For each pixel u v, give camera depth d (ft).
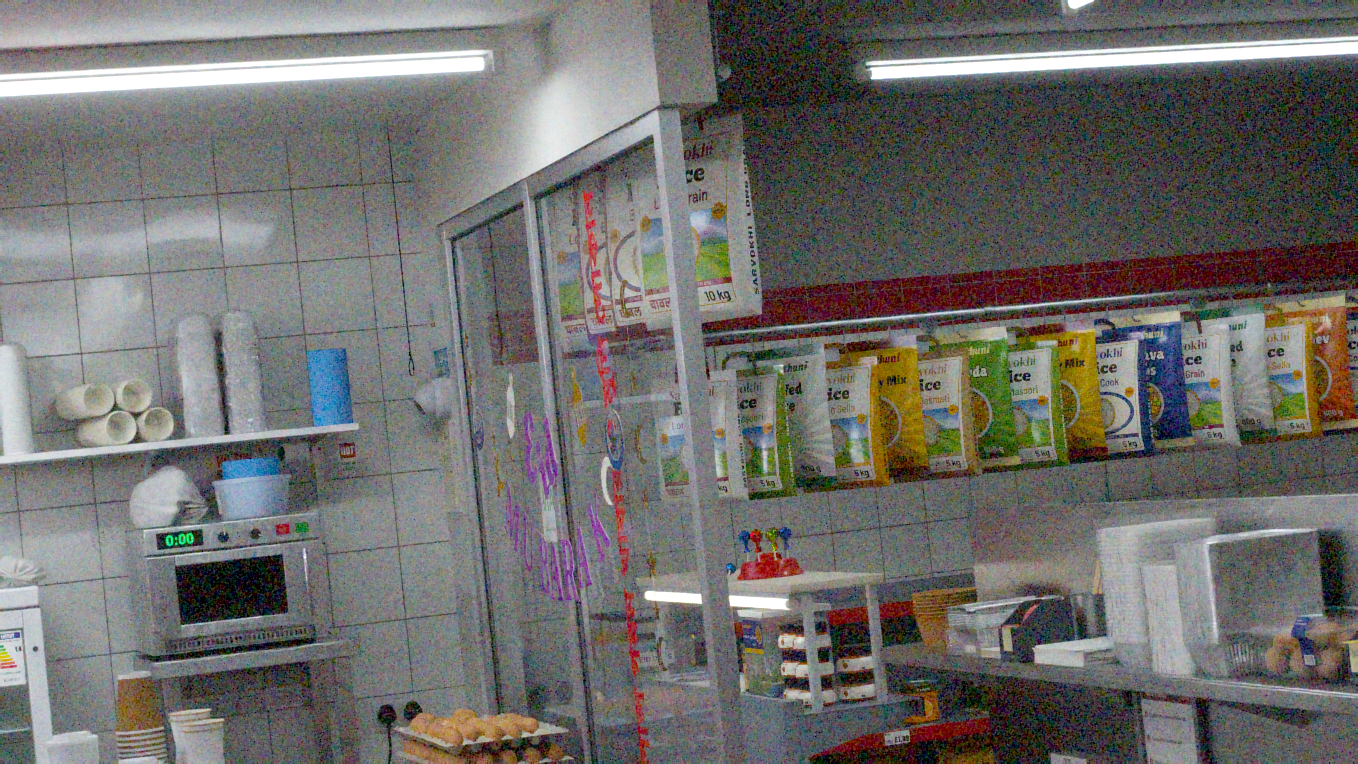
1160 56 21.985
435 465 23.198
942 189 24.913
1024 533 16.027
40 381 22.168
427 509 23.150
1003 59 22.845
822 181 24.531
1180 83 25.796
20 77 17.654
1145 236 25.566
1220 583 12.502
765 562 17.730
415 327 23.220
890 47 21.147
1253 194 25.976
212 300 22.670
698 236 18.811
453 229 22.131
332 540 22.867
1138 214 25.557
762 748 17.083
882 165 24.734
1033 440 23.132
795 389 22.524
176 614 20.859
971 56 21.379
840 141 24.614
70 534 22.166
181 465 22.497
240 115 21.536
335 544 22.873
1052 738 15.903
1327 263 26.194
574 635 19.627
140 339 22.454
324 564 22.832
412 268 23.245
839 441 22.650
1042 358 23.189
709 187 18.795
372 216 23.161
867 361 22.634
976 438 22.884
